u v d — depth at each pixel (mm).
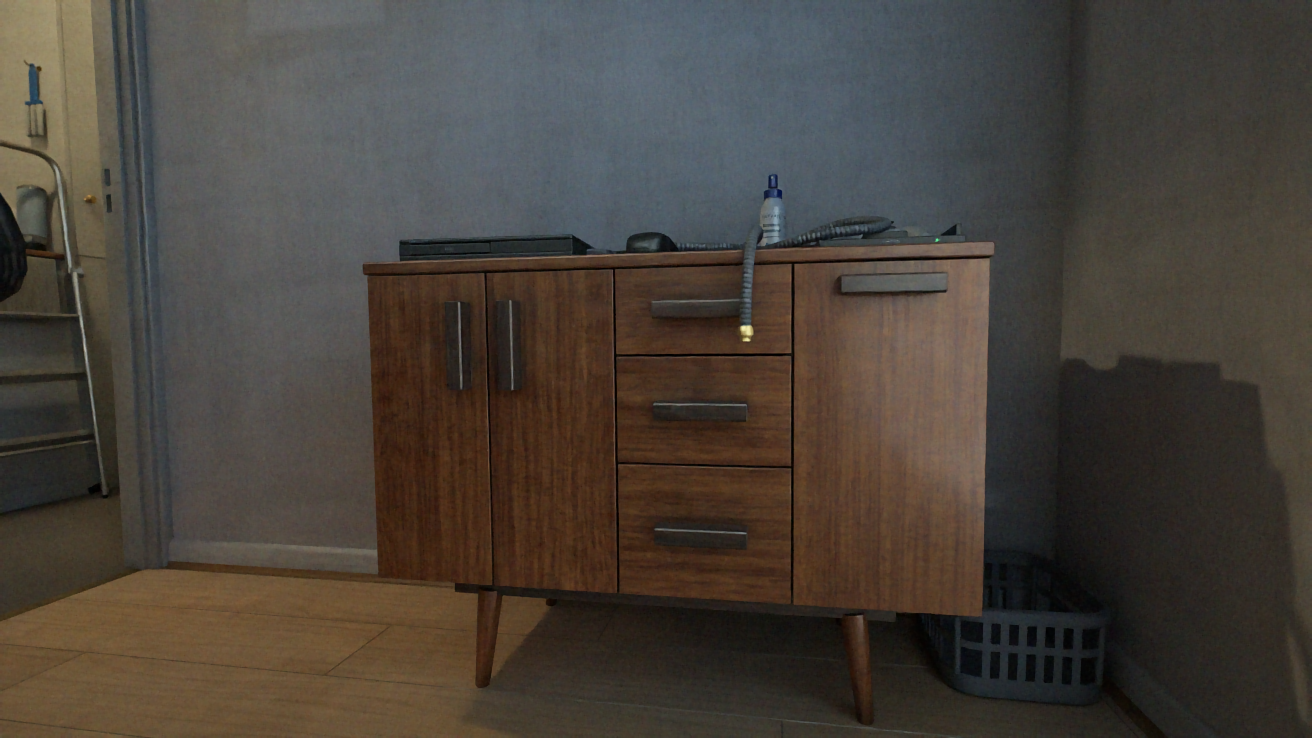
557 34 1347
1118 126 1006
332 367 1491
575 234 1366
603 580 909
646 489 889
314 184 1471
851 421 833
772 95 1275
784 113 1273
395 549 966
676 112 1311
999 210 1213
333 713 952
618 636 1193
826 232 867
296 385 1511
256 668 1087
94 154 2414
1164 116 887
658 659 1106
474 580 945
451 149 1405
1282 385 680
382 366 951
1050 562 1159
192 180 1529
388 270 936
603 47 1331
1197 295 817
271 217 1496
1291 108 669
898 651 1127
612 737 889
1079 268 1135
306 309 1494
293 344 1506
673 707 960
